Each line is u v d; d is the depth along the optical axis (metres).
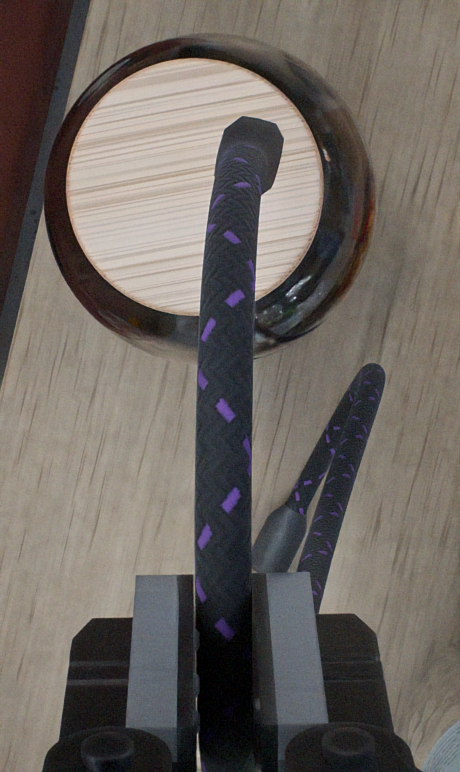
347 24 0.562
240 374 0.215
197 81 0.353
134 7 0.564
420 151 0.563
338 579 0.571
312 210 0.353
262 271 0.354
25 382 0.572
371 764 0.177
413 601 0.570
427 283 0.565
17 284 1.314
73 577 0.574
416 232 0.564
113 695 0.200
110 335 0.570
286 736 0.186
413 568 0.570
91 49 0.566
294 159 0.353
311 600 0.211
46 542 0.574
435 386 0.566
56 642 0.575
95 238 0.355
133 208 0.354
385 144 0.563
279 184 0.353
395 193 0.564
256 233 0.232
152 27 0.564
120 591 0.574
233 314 0.218
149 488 0.572
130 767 0.177
